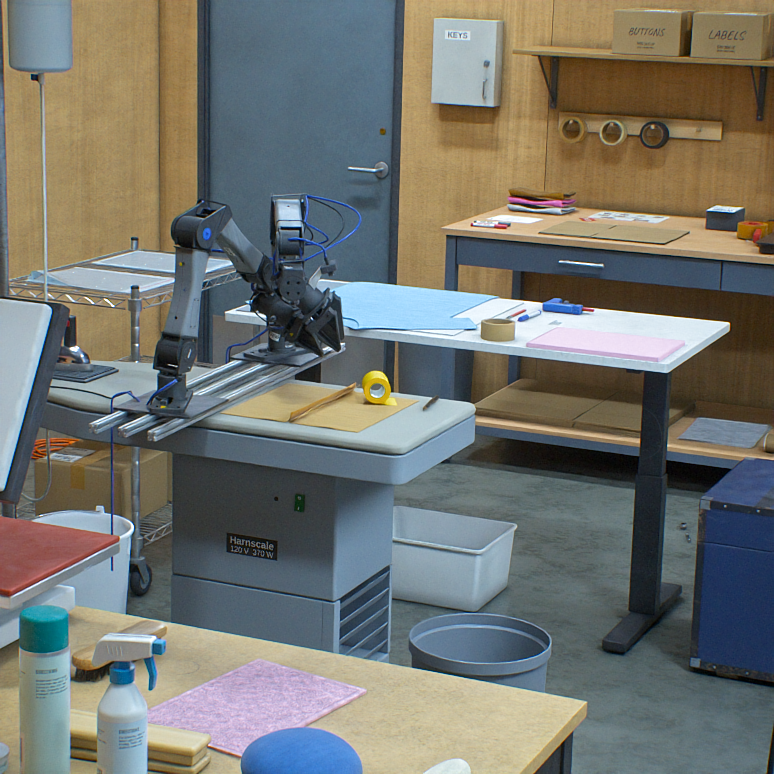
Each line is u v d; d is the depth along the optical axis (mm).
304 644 4492
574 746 5013
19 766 2765
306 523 4426
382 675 3126
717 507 5393
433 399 4588
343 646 4800
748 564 5391
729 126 7693
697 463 7176
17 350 2995
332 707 2982
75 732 2784
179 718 2929
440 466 7540
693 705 5301
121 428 4220
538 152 8028
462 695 3055
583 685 5414
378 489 4589
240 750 2823
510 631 4585
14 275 7837
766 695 5388
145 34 8523
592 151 7935
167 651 3203
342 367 8621
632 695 5355
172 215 8780
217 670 3128
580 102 7915
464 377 8049
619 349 5472
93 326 8411
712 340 5774
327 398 4540
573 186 7997
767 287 6938
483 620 4607
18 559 3129
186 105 8640
